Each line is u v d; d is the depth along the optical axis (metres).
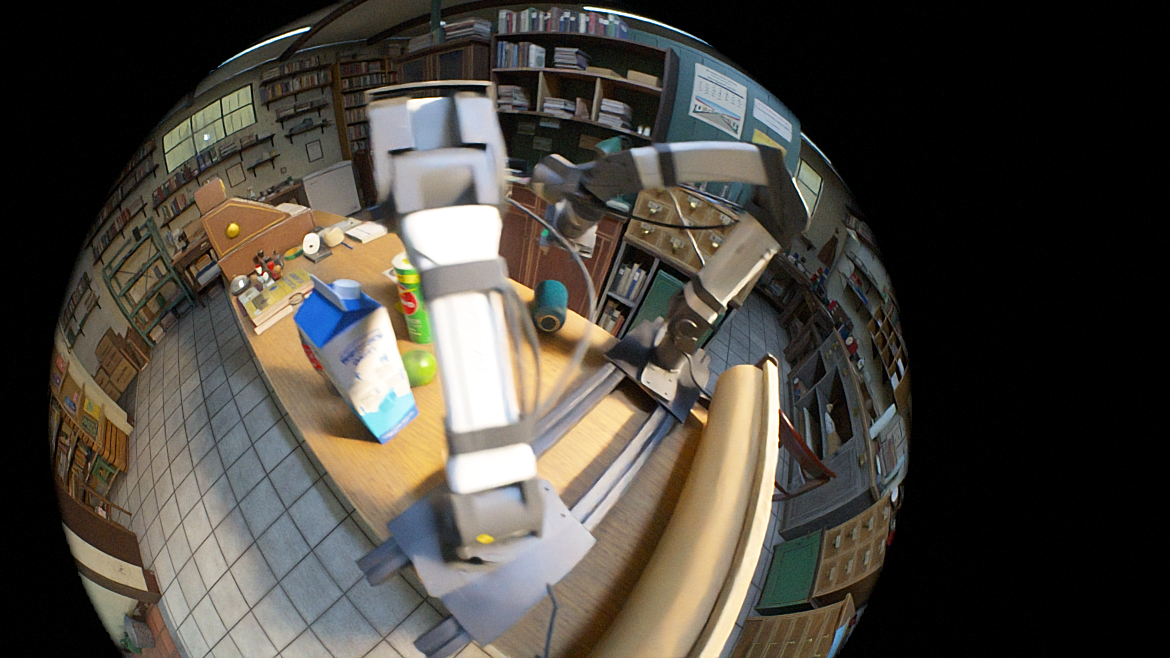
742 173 0.150
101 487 0.811
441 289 0.159
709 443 0.304
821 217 1.044
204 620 0.799
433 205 0.155
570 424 0.409
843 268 1.058
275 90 1.181
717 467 0.262
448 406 0.182
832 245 1.123
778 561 0.925
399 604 1.044
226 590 0.944
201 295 2.531
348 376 0.287
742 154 0.128
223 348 1.897
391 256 0.751
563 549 0.310
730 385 0.339
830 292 1.509
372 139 0.122
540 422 0.411
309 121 2.006
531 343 0.222
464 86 0.117
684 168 0.198
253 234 0.674
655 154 0.203
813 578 0.541
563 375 0.212
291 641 0.877
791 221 0.137
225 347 1.902
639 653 0.164
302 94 1.594
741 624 0.844
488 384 0.179
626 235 1.187
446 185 0.146
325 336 0.236
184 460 1.318
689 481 0.298
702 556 0.200
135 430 1.399
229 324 2.081
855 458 0.573
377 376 0.326
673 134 0.785
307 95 1.663
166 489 1.181
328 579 1.075
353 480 0.398
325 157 2.728
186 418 1.501
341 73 1.550
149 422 1.458
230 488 1.261
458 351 0.171
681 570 0.204
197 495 1.205
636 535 0.357
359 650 0.909
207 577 0.953
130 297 1.474
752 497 0.206
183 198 1.387
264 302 0.577
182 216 1.612
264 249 0.747
